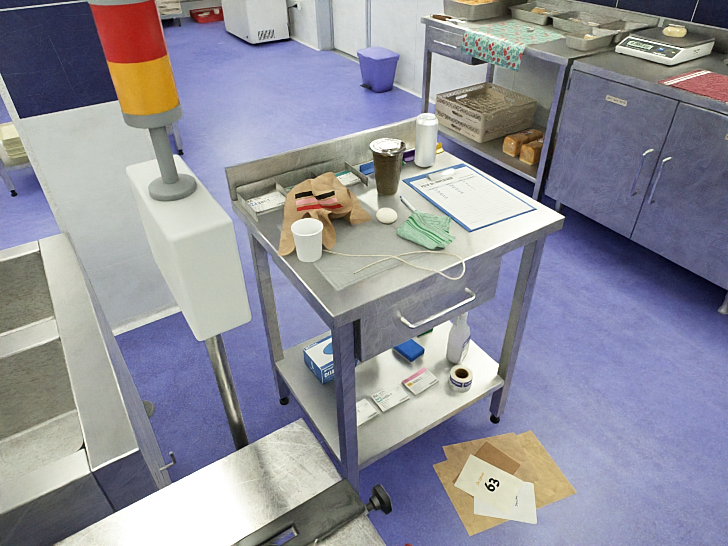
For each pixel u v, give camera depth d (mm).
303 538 709
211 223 541
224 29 7046
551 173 2883
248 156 3812
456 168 1613
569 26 2943
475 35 3001
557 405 1985
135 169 644
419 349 1847
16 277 1307
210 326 604
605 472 1760
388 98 4752
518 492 1707
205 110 4587
